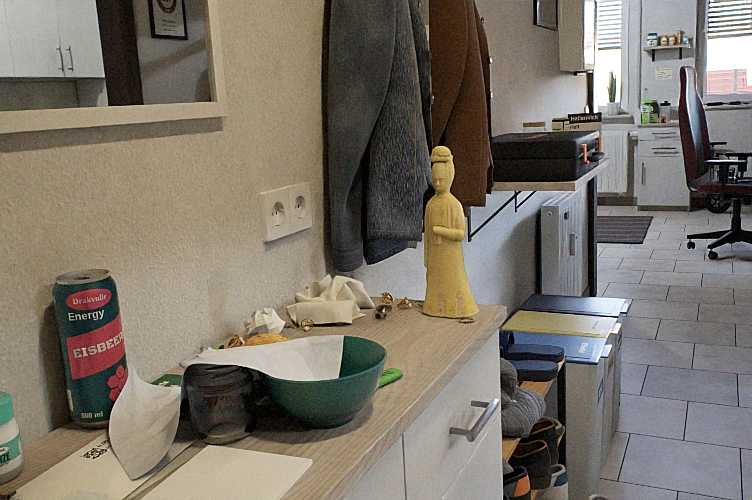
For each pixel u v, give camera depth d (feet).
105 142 2.865
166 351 3.222
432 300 3.722
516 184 6.524
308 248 4.309
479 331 3.448
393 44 4.039
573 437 6.864
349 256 4.390
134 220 3.021
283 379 2.375
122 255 2.966
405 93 4.139
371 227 4.228
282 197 3.966
